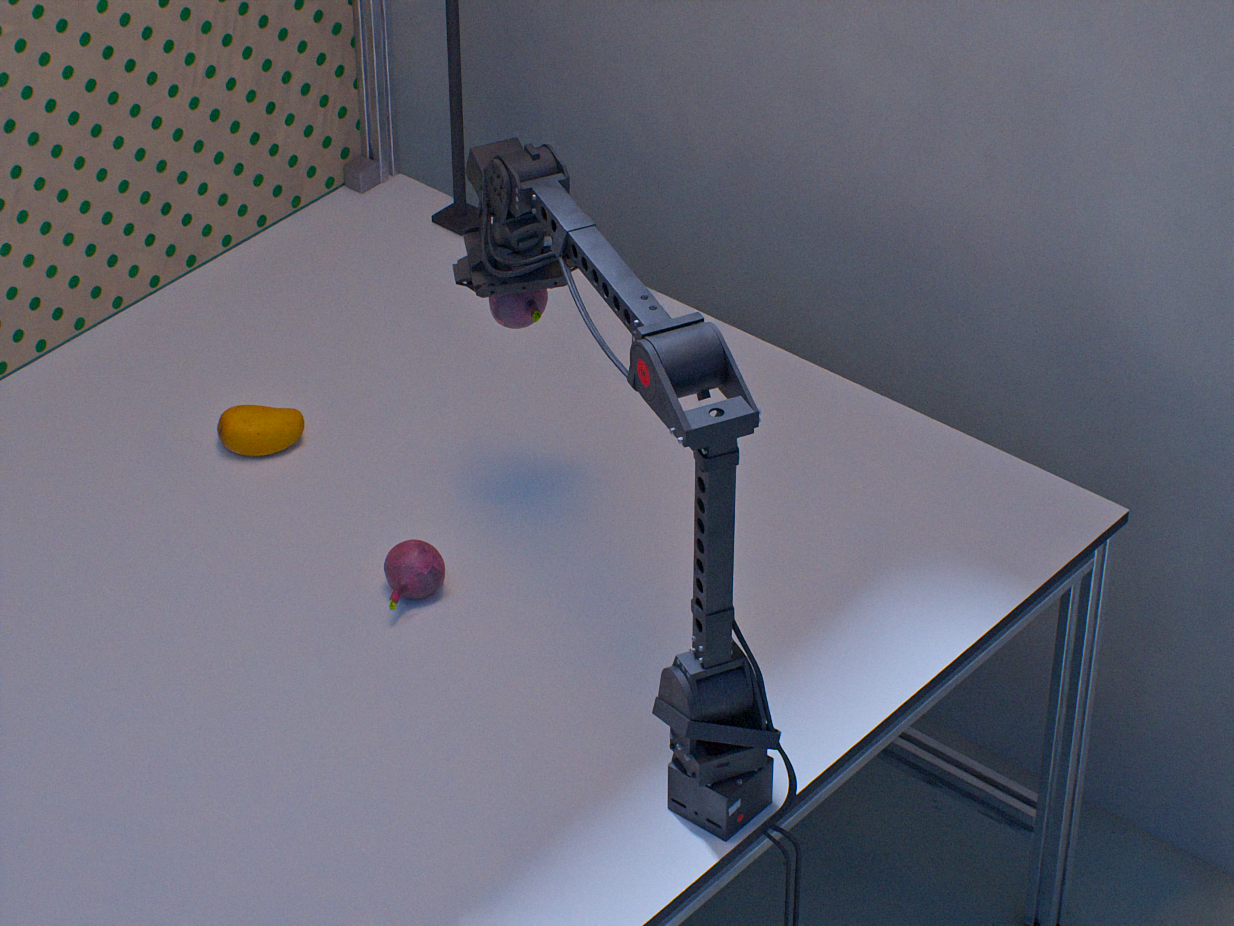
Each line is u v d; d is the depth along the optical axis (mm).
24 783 3362
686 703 3215
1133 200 3823
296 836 3292
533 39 4429
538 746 3409
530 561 3679
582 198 4526
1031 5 3782
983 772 4146
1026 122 3879
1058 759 3999
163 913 3198
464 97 4596
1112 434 4039
